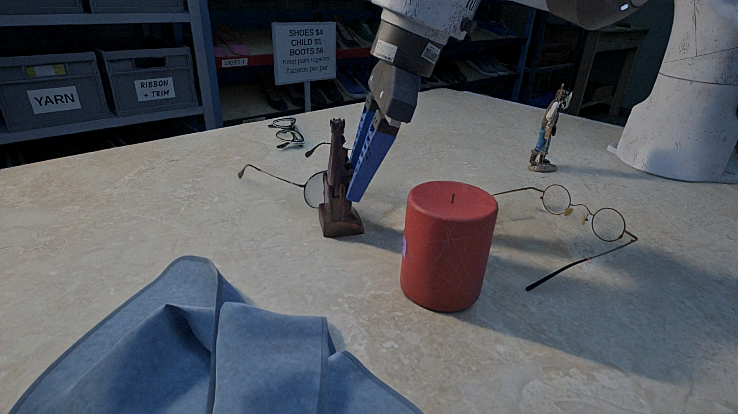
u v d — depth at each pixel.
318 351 0.283
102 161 0.593
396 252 0.415
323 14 2.227
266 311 0.302
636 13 4.100
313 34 1.661
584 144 0.751
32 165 0.571
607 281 0.385
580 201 0.537
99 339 0.297
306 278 0.372
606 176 0.618
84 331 0.305
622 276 0.393
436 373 0.285
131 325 0.311
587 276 0.391
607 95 4.352
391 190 0.544
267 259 0.396
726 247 0.448
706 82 0.570
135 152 0.629
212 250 0.405
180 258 0.371
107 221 0.446
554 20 3.634
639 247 0.441
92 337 0.298
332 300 0.347
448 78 2.696
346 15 2.325
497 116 0.900
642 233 0.469
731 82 0.558
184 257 0.370
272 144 0.684
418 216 0.312
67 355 0.283
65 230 0.426
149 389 0.258
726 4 0.531
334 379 0.269
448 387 0.275
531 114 0.928
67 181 0.530
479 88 3.447
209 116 1.579
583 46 3.537
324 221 0.428
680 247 0.445
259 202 0.499
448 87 2.631
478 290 0.343
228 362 0.260
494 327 0.326
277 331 0.289
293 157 0.635
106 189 0.514
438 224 0.302
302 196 0.518
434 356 0.298
